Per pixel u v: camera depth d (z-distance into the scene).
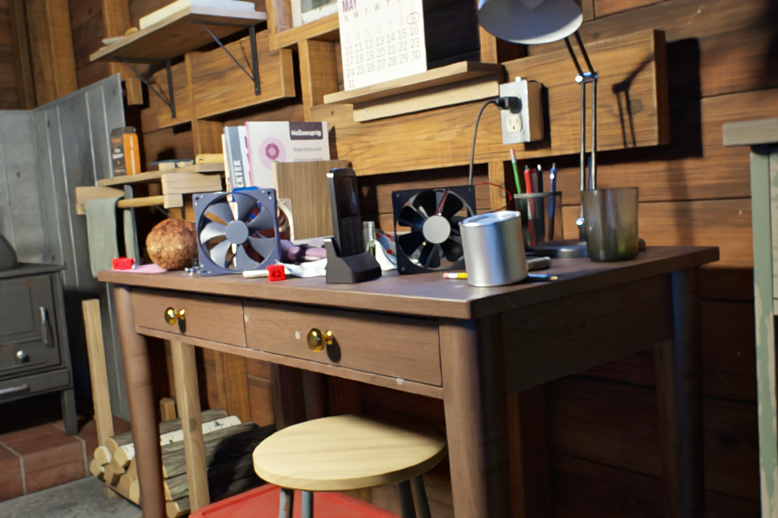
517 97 1.395
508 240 0.929
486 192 1.672
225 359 2.507
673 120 1.331
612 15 1.407
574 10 1.051
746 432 1.300
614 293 1.090
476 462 0.905
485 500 0.910
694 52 1.290
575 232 1.513
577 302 1.036
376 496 2.102
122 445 2.270
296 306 1.177
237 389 2.537
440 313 0.884
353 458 1.219
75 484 2.619
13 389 2.543
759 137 0.725
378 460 1.201
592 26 1.430
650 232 1.391
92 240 2.330
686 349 1.187
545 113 1.422
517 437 1.569
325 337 1.110
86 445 2.683
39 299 2.619
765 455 0.787
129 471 2.211
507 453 0.931
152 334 1.600
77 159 3.138
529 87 1.395
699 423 1.221
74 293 3.361
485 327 0.900
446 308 0.876
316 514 1.739
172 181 1.919
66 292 3.438
